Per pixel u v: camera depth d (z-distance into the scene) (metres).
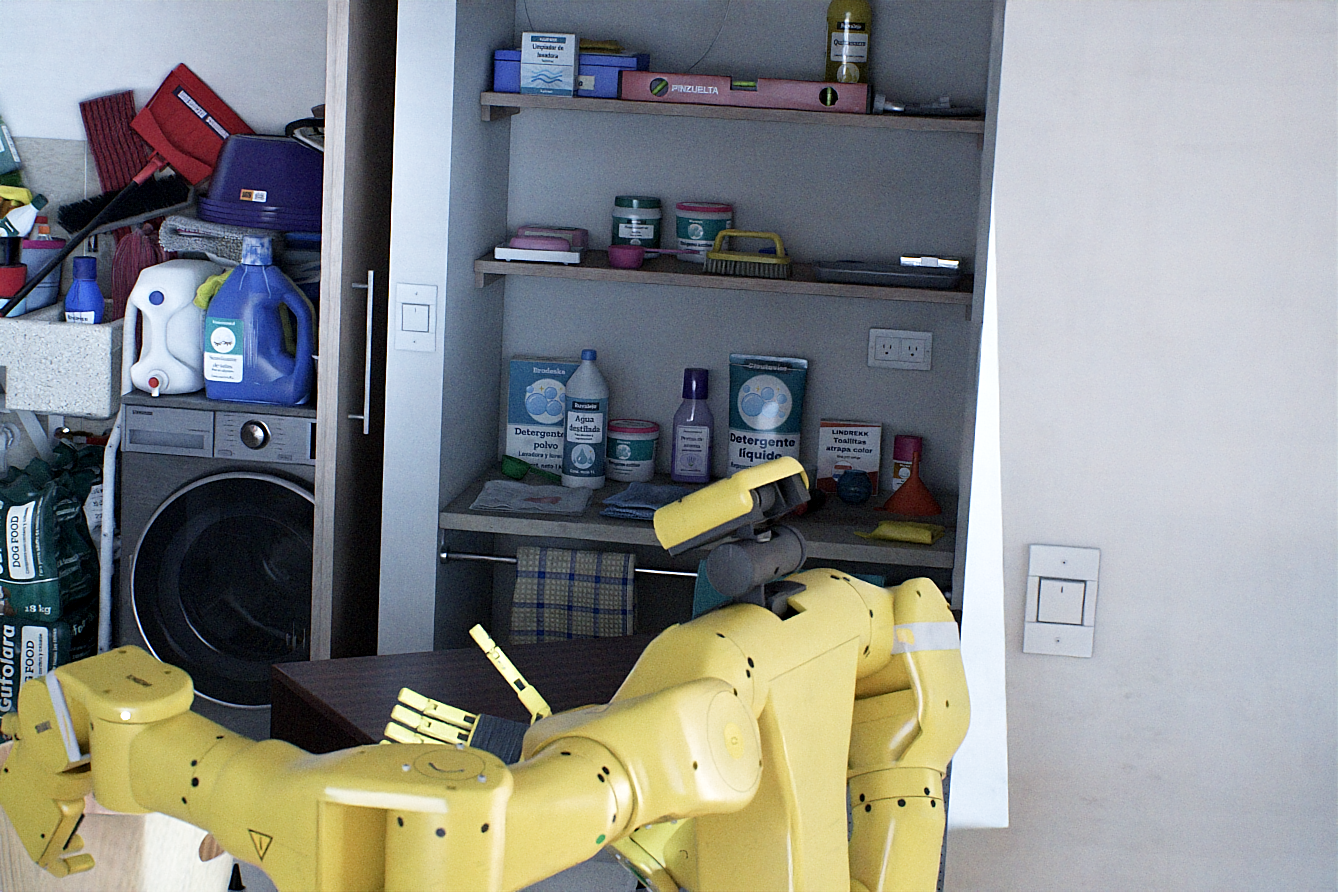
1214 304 2.738
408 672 3.950
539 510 4.772
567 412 4.983
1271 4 2.681
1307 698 2.792
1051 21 2.713
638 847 2.686
